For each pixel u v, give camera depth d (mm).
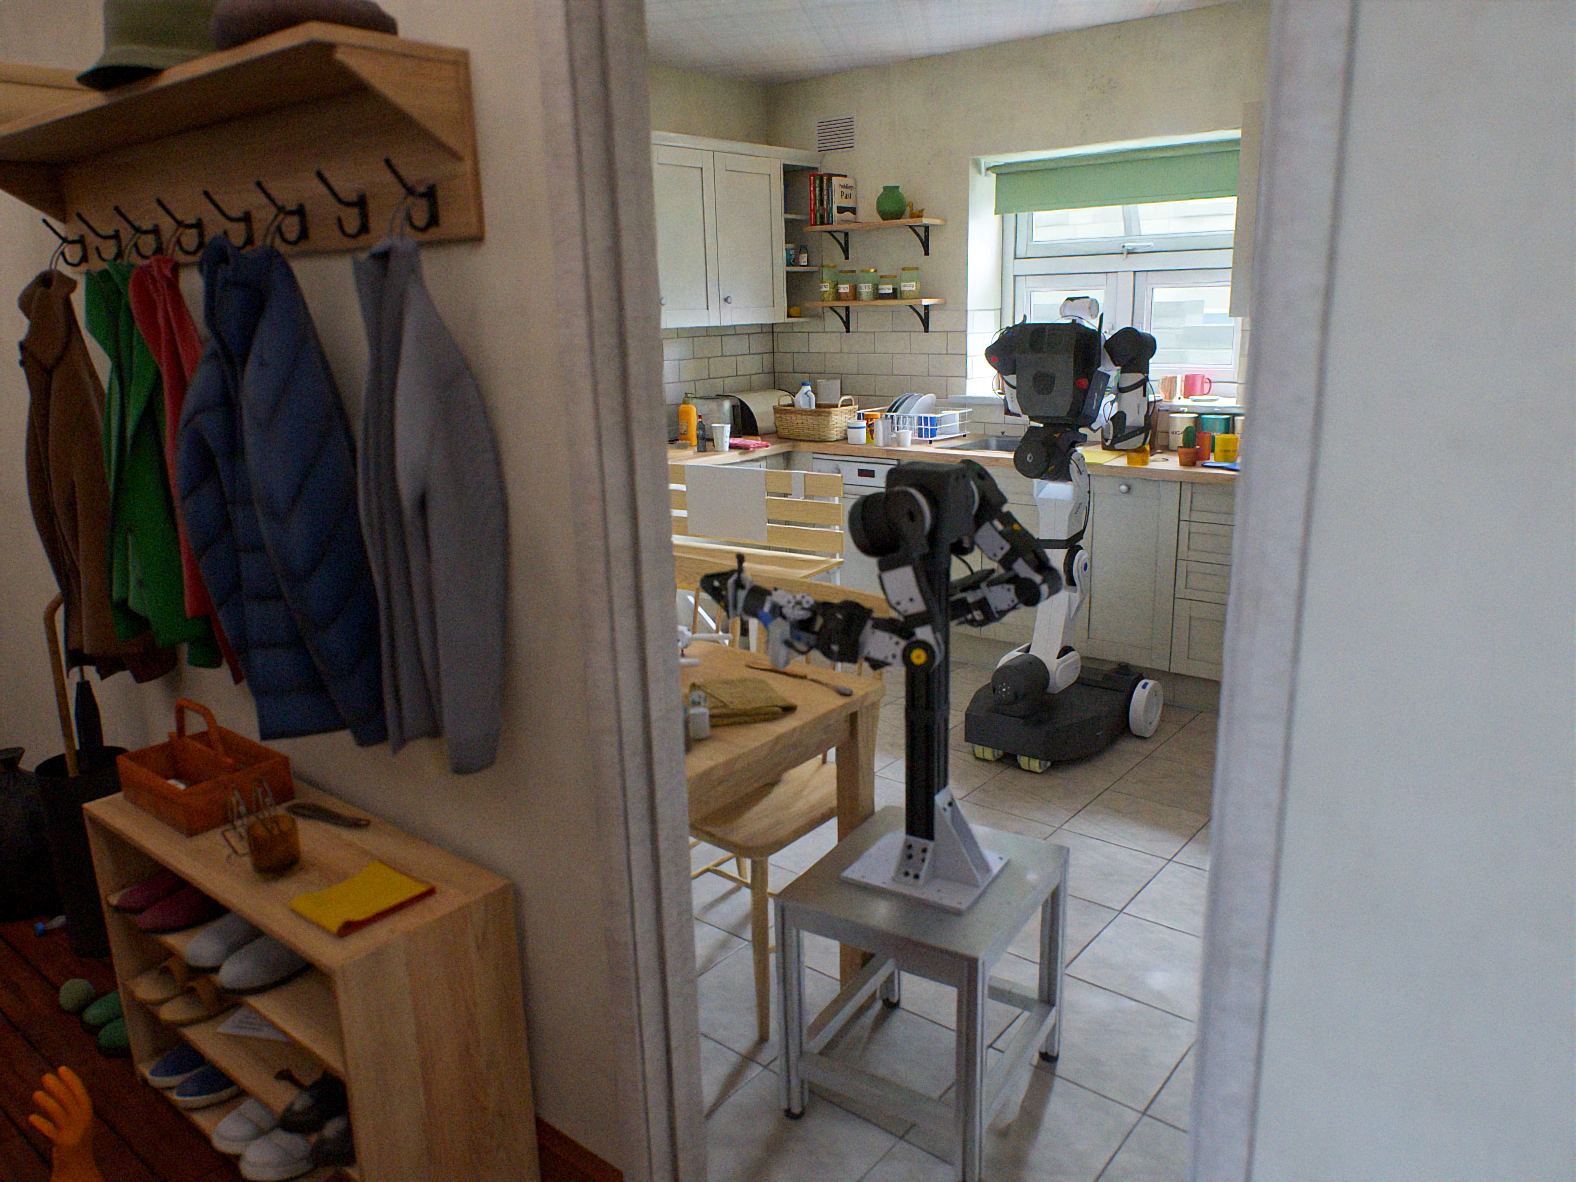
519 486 1636
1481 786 920
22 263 2645
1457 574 898
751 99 5404
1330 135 876
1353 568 946
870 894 2055
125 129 1951
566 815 1737
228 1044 2056
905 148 5061
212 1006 2132
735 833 2342
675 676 1677
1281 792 1013
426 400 1546
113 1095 2286
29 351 2303
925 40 4587
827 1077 2092
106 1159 2112
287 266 1759
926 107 4954
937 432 5069
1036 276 5134
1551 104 798
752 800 2494
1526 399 844
